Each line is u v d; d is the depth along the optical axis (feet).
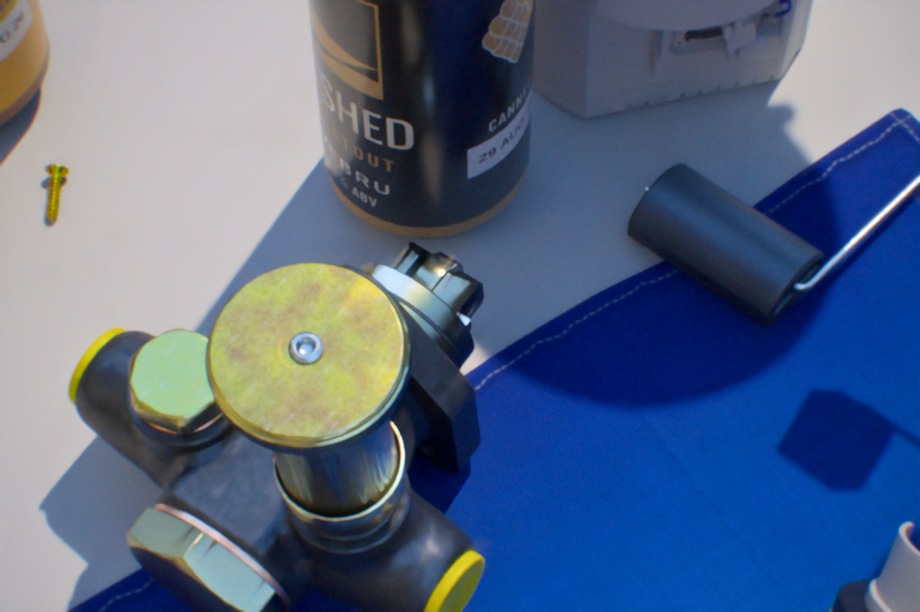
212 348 1.820
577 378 2.387
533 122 2.554
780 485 2.321
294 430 1.786
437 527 2.144
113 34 2.618
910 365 2.393
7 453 2.355
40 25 2.499
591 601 2.263
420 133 2.267
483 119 2.276
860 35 2.610
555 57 2.486
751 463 2.335
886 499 2.313
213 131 2.551
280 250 2.474
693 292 2.439
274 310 1.831
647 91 2.532
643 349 2.403
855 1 2.634
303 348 1.819
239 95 2.575
